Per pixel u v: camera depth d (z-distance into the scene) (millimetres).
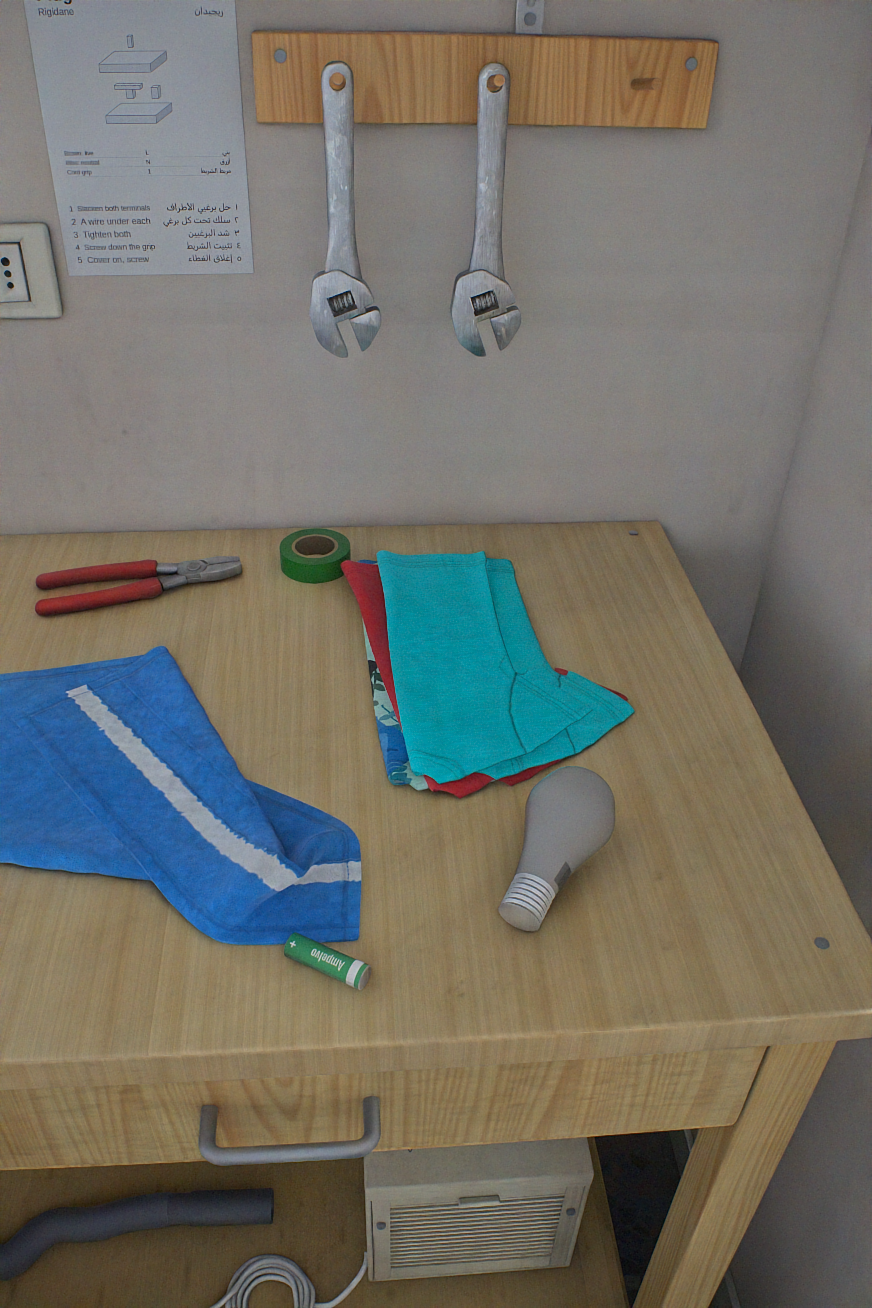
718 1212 758
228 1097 601
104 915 605
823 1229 940
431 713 734
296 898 616
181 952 586
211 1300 1076
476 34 727
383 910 613
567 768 641
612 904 621
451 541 957
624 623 858
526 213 820
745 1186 736
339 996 565
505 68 709
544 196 813
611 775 711
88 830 651
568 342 887
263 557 928
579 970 582
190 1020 550
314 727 744
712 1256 807
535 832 617
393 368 889
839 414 875
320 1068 551
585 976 579
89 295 830
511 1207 1007
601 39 732
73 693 759
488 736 716
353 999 564
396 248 828
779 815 683
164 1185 1174
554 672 786
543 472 961
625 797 694
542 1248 1074
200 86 745
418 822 672
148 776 690
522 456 950
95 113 750
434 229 822
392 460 942
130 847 634
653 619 864
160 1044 538
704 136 794
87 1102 594
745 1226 778
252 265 826
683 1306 867
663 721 758
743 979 579
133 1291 1081
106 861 625
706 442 956
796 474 965
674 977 580
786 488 988
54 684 771
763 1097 660
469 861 646
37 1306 1064
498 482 964
